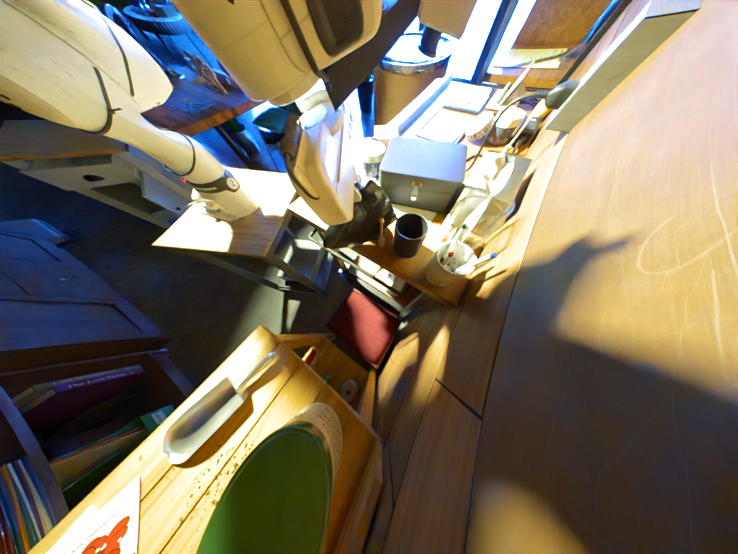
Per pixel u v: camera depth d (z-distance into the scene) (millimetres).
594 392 106
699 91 179
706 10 260
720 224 108
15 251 1245
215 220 646
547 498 105
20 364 813
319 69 120
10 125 1236
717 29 219
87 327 972
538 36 982
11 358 791
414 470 221
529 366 144
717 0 256
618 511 87
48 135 1212
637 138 198
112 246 1523
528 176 436
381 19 117
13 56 325
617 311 116
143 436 821
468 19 117
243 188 627
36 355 824
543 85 843
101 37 369
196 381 1056
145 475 357
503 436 137
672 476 81
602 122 282
